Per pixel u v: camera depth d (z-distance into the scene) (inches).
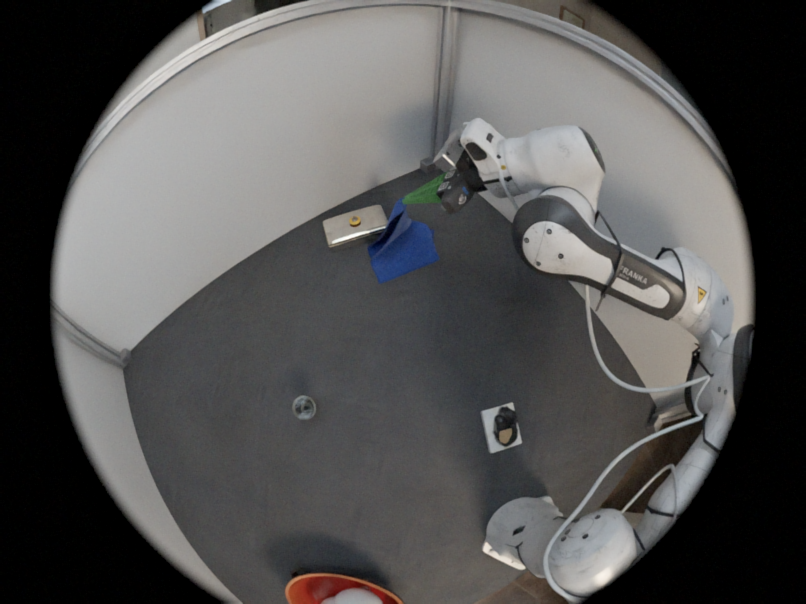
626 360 22.27
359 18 13.34
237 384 21.84
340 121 22.28
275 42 11.90
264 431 20.08
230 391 21.49
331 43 14.63
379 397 21.75
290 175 23.96
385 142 27.61
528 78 16.08
